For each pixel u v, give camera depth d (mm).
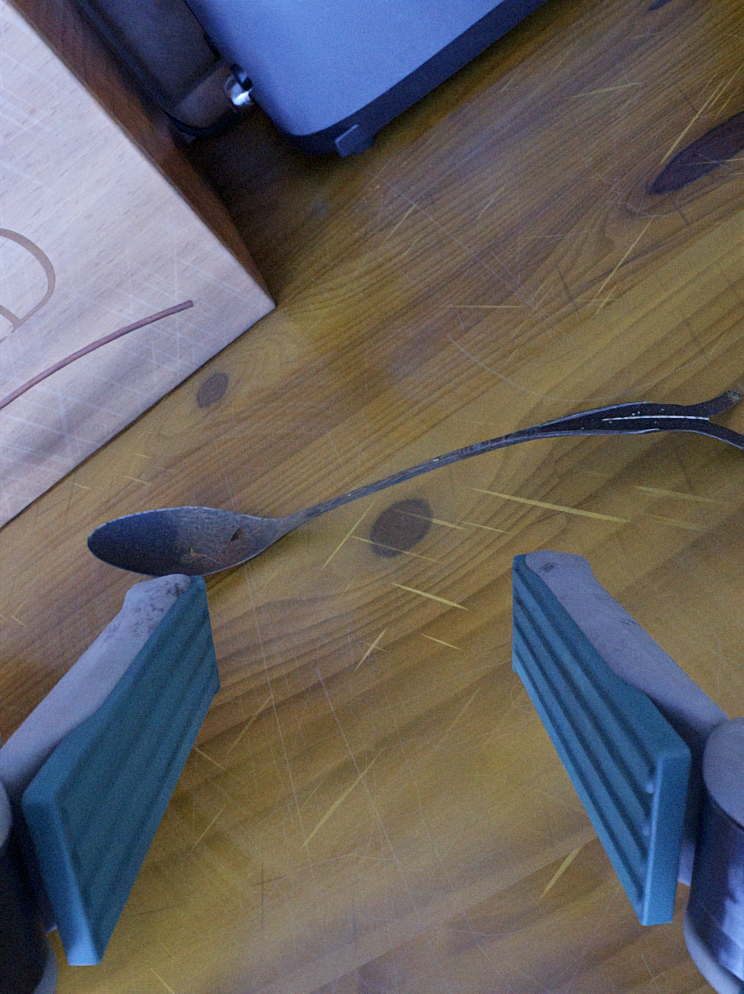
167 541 251
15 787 67
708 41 253
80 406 310
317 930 163
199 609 112
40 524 326
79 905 66
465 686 175
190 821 198
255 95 337
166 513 252
